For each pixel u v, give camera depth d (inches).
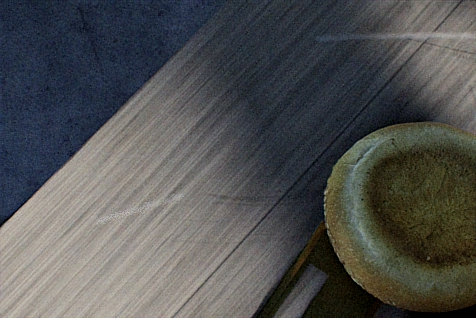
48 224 16.23
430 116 16.97
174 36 49.53
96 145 16.69
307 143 16.77
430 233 14.76
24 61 48.94
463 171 15.17
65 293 15.86
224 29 17.45
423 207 14.88
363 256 14.49
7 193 46.69
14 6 49.92
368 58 17.31
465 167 15.18
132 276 15.97
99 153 16.65
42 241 16.13
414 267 14.43
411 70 17.25
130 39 49.43
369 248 14.49
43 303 15.80
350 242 14.55
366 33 17.47
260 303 15.86
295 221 16.32
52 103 48.23
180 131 16.80
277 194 16.46
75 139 47.64
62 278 15.94
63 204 16.34
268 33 17.44
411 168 15.02
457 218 14.91
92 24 49.67
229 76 17.15
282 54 17.31
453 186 15.08
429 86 17.15
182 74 17.15
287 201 16.43
